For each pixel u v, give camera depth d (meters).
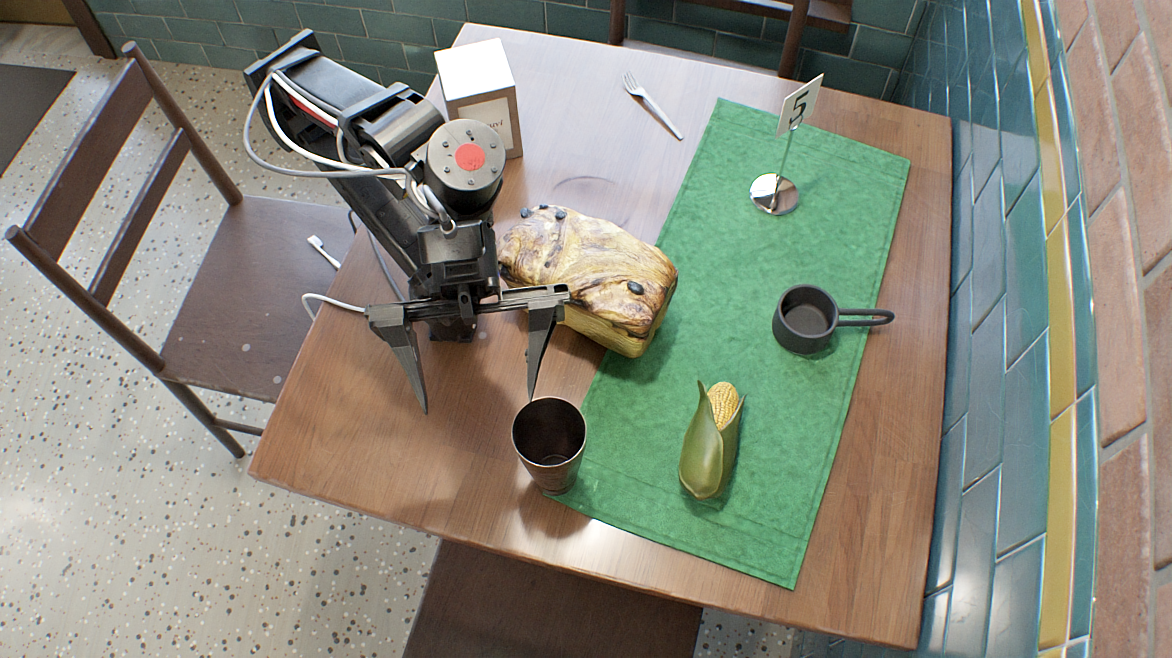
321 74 0.762
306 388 0.980
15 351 1.871
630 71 1.225
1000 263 0.859
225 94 2.275
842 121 1.171
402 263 0.900
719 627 1.539
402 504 0.908
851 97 1.195
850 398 0.953
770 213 1.080
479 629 1.113
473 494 0.912
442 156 0.615
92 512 1.666
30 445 1.745
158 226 2.045
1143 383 0.503
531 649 1.099
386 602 1.576
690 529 0.883
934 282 1.033
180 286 1.950
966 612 0.720
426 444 0.942
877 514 0.887
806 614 0.837
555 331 1.010
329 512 1.667
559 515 0.899
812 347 0.961
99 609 1.560
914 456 0.919
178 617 1.556
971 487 0.806
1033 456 0.663
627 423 0.945
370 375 0.987
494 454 0.935
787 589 0.851
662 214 1.092
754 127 1.160
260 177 2.111
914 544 0.868
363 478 0.923
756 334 0.997
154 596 1.577
